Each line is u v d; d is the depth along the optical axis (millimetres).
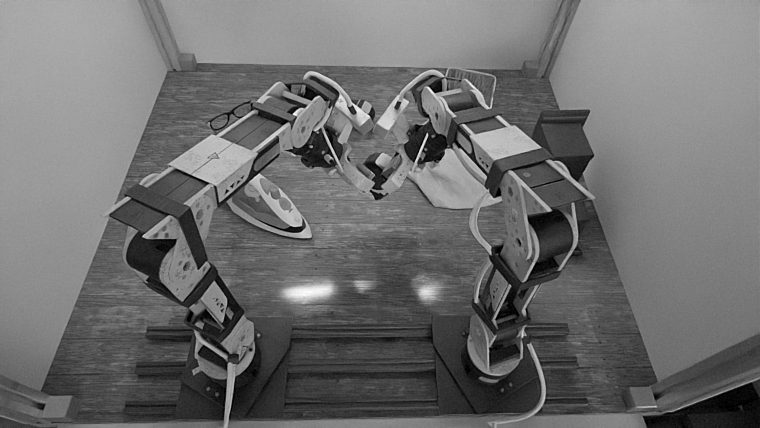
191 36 1294
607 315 951
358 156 1178
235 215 1055
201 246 516
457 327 894
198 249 512
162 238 456
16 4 756
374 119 1260
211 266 562
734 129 697
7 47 737
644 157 919
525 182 519
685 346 800
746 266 674
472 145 599
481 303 709
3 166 730
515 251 557
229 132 580
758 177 654
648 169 906
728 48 709
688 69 796
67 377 833
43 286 823
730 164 704
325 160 739
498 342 736
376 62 1381
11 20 745
